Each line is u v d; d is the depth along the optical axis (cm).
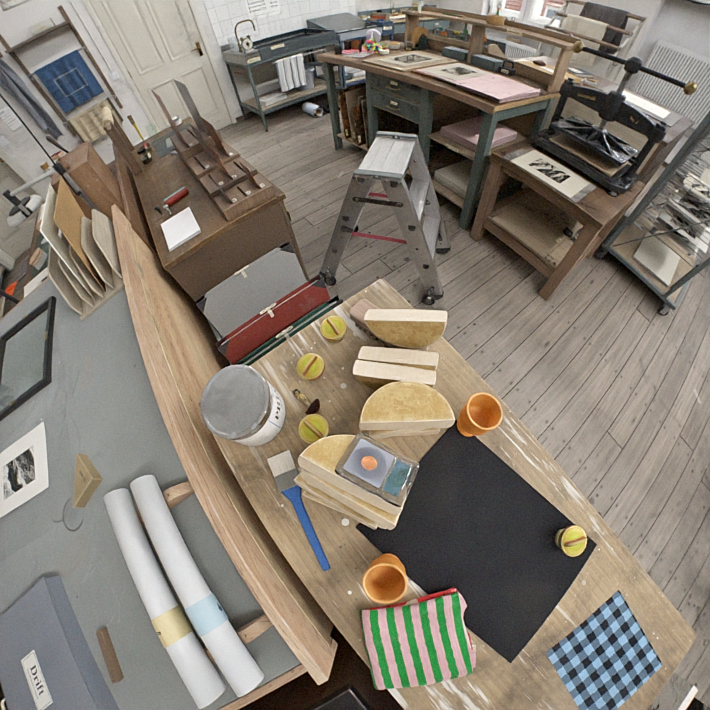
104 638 34.9
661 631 30.5
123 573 41.6
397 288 173.8
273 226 114.9
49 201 56.8
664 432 123.3
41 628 33.0
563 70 111.1
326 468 33.3
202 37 210.8
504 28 111.3
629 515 109.0
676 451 118.0
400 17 248.8
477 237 183.3
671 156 226.2
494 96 107.9
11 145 171.2
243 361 89.2
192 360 82.3
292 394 55.8
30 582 39.5
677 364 138.9
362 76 296.7
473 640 35.3
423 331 47.9
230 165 107.8
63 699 27.8
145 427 54.5
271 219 111.5
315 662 30.8
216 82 258.3
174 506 47.5
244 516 48.4
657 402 131.0
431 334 47.9
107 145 235.3
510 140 154.8
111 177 103.6
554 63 155.7
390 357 50.3
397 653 34.1
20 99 149.0
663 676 27.2
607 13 171.0
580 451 126.2
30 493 48.0
